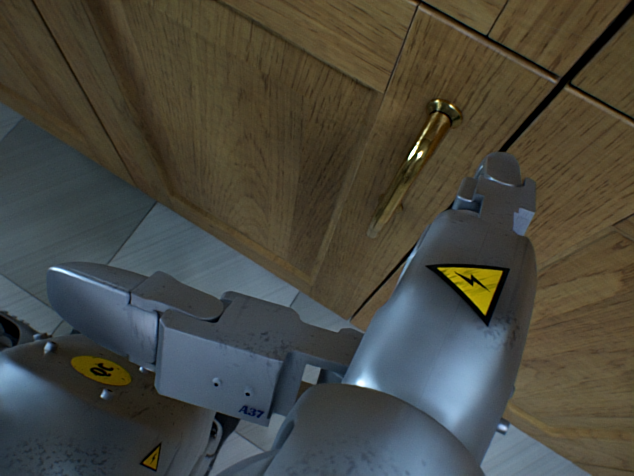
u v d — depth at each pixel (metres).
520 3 0.207
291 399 0.154
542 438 0.753
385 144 0.344
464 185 0.205
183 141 0.555
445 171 0.332
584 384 0.501
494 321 0.133
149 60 0.438
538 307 0.426
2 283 0.900
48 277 0.163
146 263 0.929
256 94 0.386
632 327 0.366
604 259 0.328
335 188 0.461
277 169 0.479
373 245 0.500
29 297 0.897
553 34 0.211
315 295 0.791
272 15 0.299
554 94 0.243
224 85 0.402
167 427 0.220
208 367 0.146
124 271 0.162
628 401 0.477
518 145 0.275
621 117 0.227
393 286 0.565
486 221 0.166
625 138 0.234
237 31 0.340
